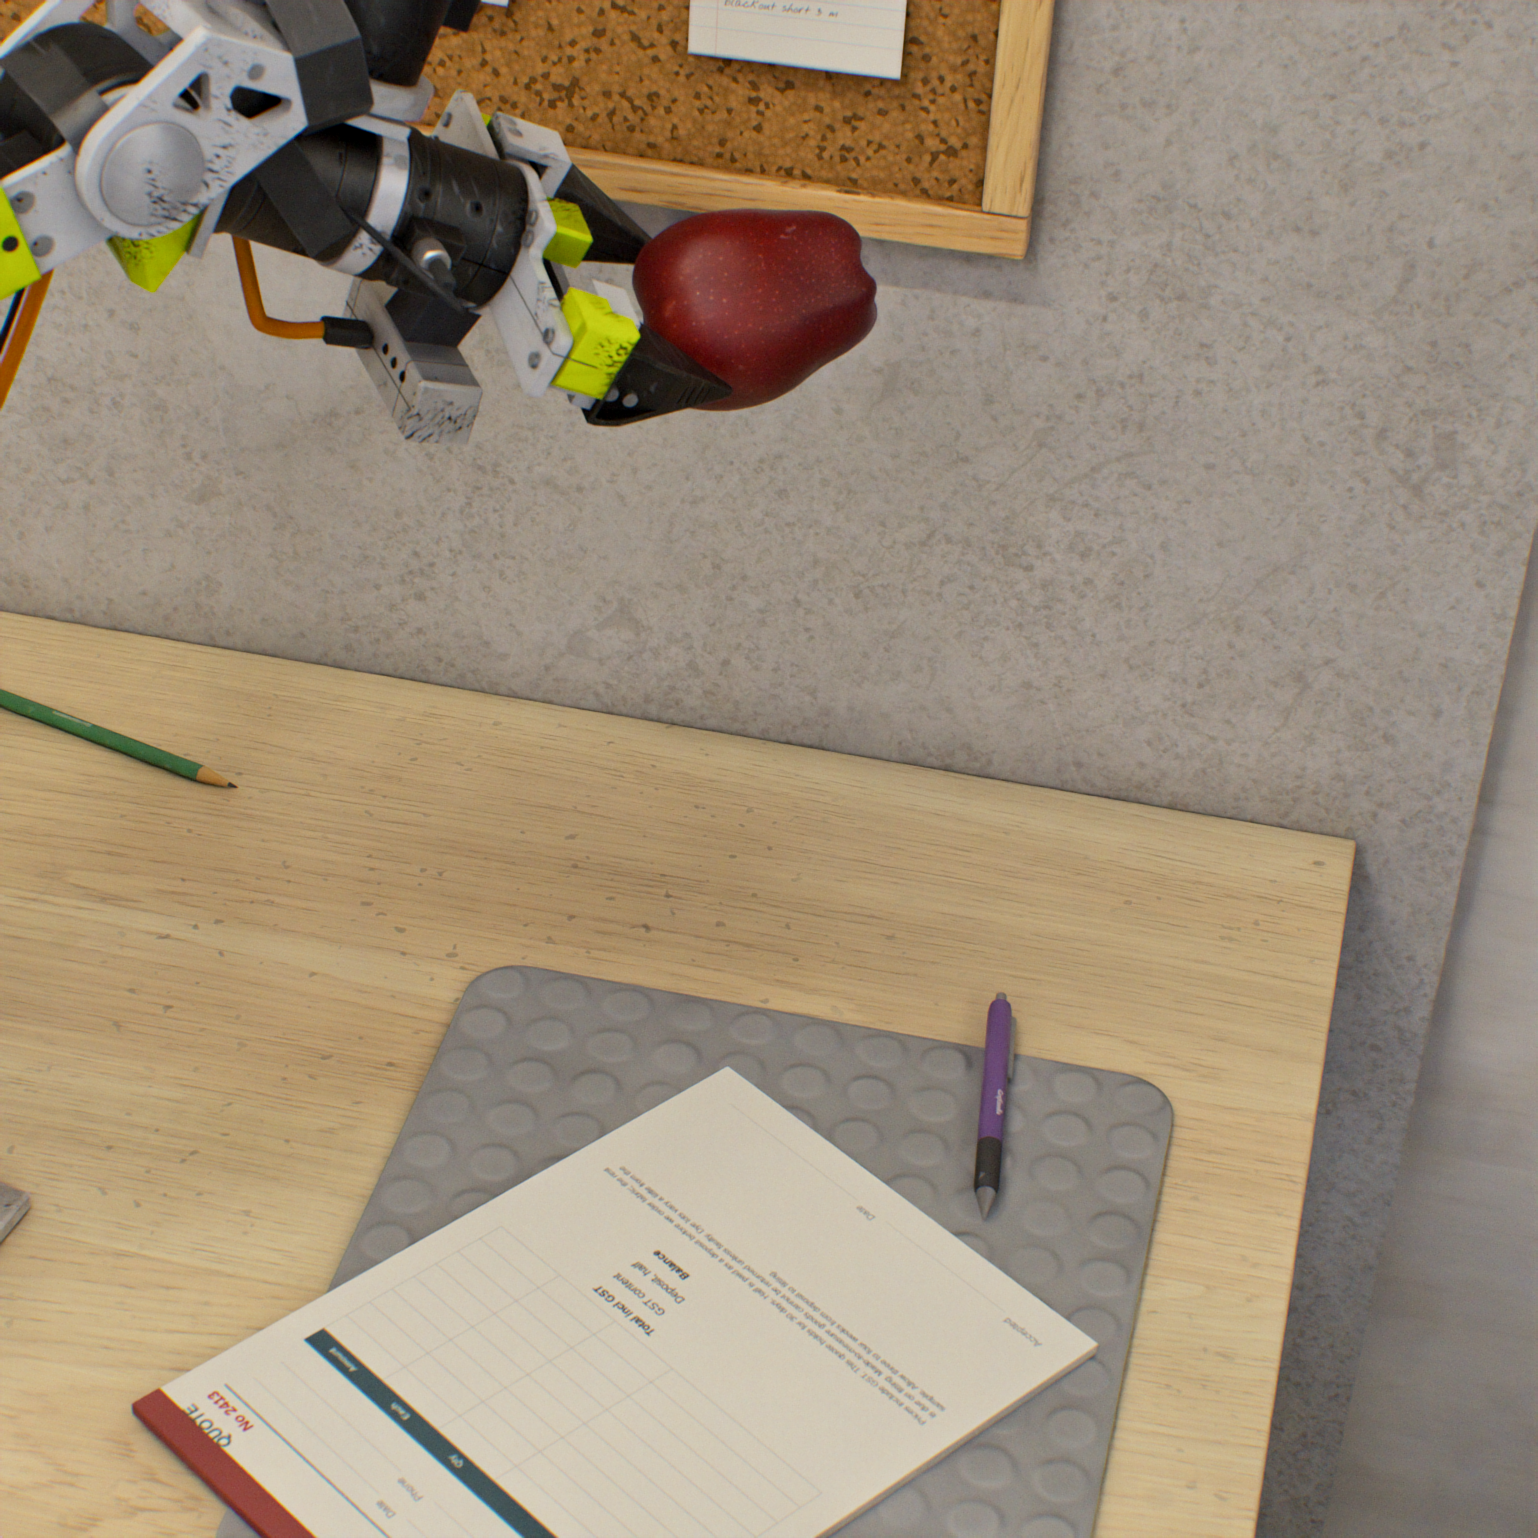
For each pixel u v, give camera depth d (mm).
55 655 1720
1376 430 1530
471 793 1647
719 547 1638
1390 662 1596
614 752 1678
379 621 1705
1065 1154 1461
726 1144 1448
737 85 1489
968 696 1656
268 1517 1276
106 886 1578
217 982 1529
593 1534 1278
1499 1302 1828
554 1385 1336
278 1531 1271
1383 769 1630
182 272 1616
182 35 1198
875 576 1629
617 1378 1340
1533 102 1430
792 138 1498
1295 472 1550
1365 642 1593
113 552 1716
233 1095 1471
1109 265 1512
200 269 1613
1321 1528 1920
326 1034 1505
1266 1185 1458
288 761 1660
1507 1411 1870
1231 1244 1429
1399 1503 1926
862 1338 1363
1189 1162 1467
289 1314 1372
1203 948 1581
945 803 1659
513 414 1621
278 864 1597
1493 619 1571
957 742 1673
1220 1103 1498
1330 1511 1941
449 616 1695
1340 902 1613
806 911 1588
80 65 1178
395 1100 1474
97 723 1676
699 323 1316
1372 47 1431
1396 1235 1817
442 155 1262
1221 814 1664
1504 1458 1890
